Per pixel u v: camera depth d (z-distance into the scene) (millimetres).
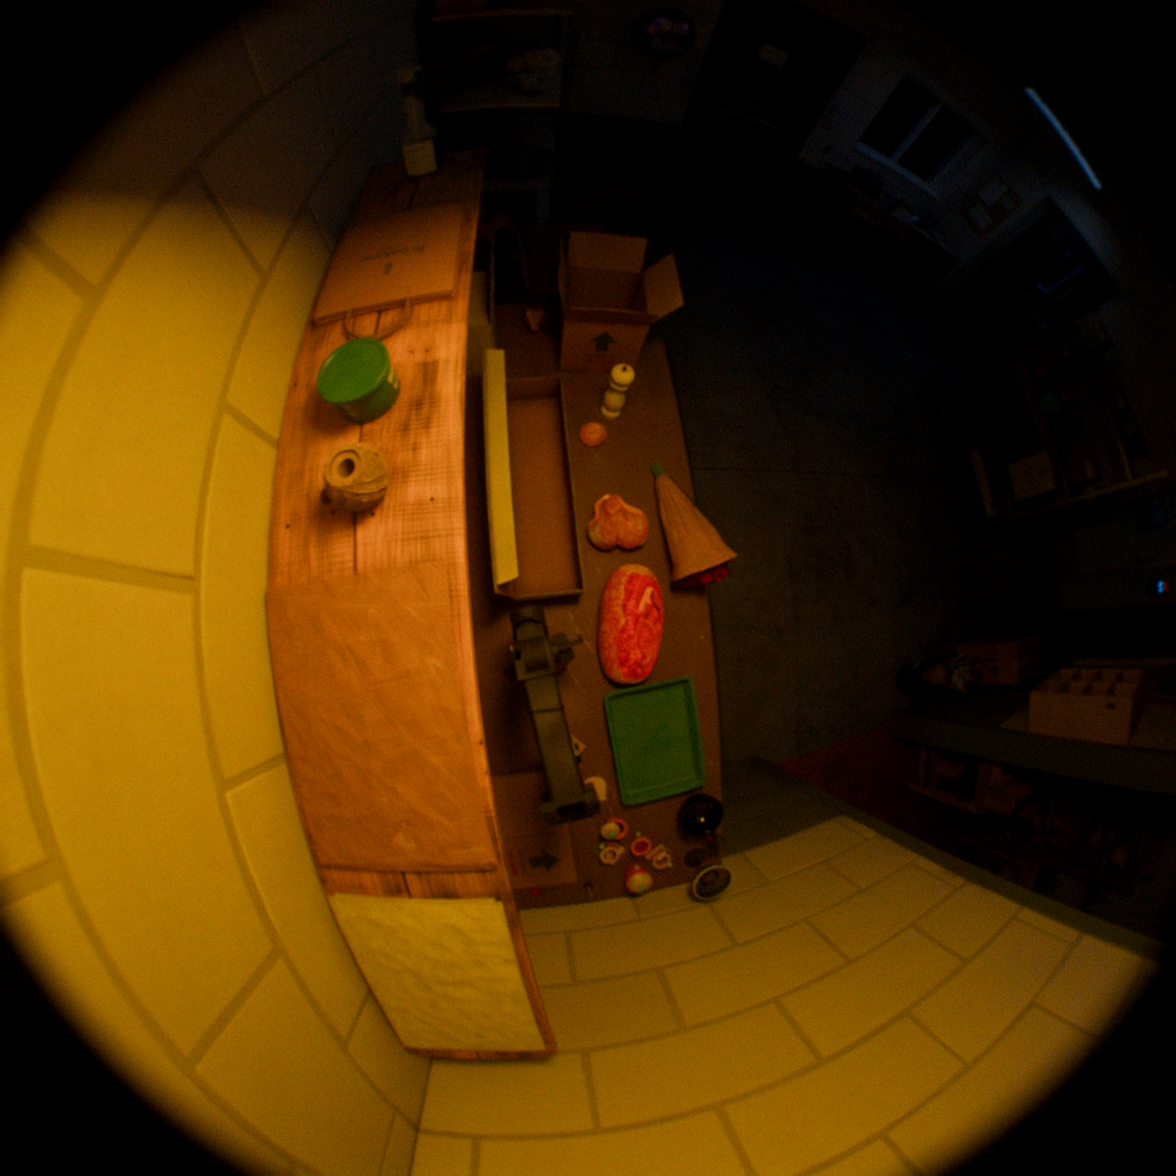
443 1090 288
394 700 379
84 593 125
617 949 730
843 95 938
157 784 166
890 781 2075
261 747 323
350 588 383
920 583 2245
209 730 249
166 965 86
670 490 1007
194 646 248
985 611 2361
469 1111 250
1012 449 1907
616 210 2153
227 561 307
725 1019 455
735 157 1869
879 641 2142
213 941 147
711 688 1035
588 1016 512
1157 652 792
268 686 360
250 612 343
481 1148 173
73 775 86
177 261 147
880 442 2315
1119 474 1047
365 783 364
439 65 541
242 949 174
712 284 2261
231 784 260
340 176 364
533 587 996
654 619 938
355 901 338
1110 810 921
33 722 64
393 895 359
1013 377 1788
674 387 2109
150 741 171
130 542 173
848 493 2211
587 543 1029
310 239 359
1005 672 1752
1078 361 1039
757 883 909
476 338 858
